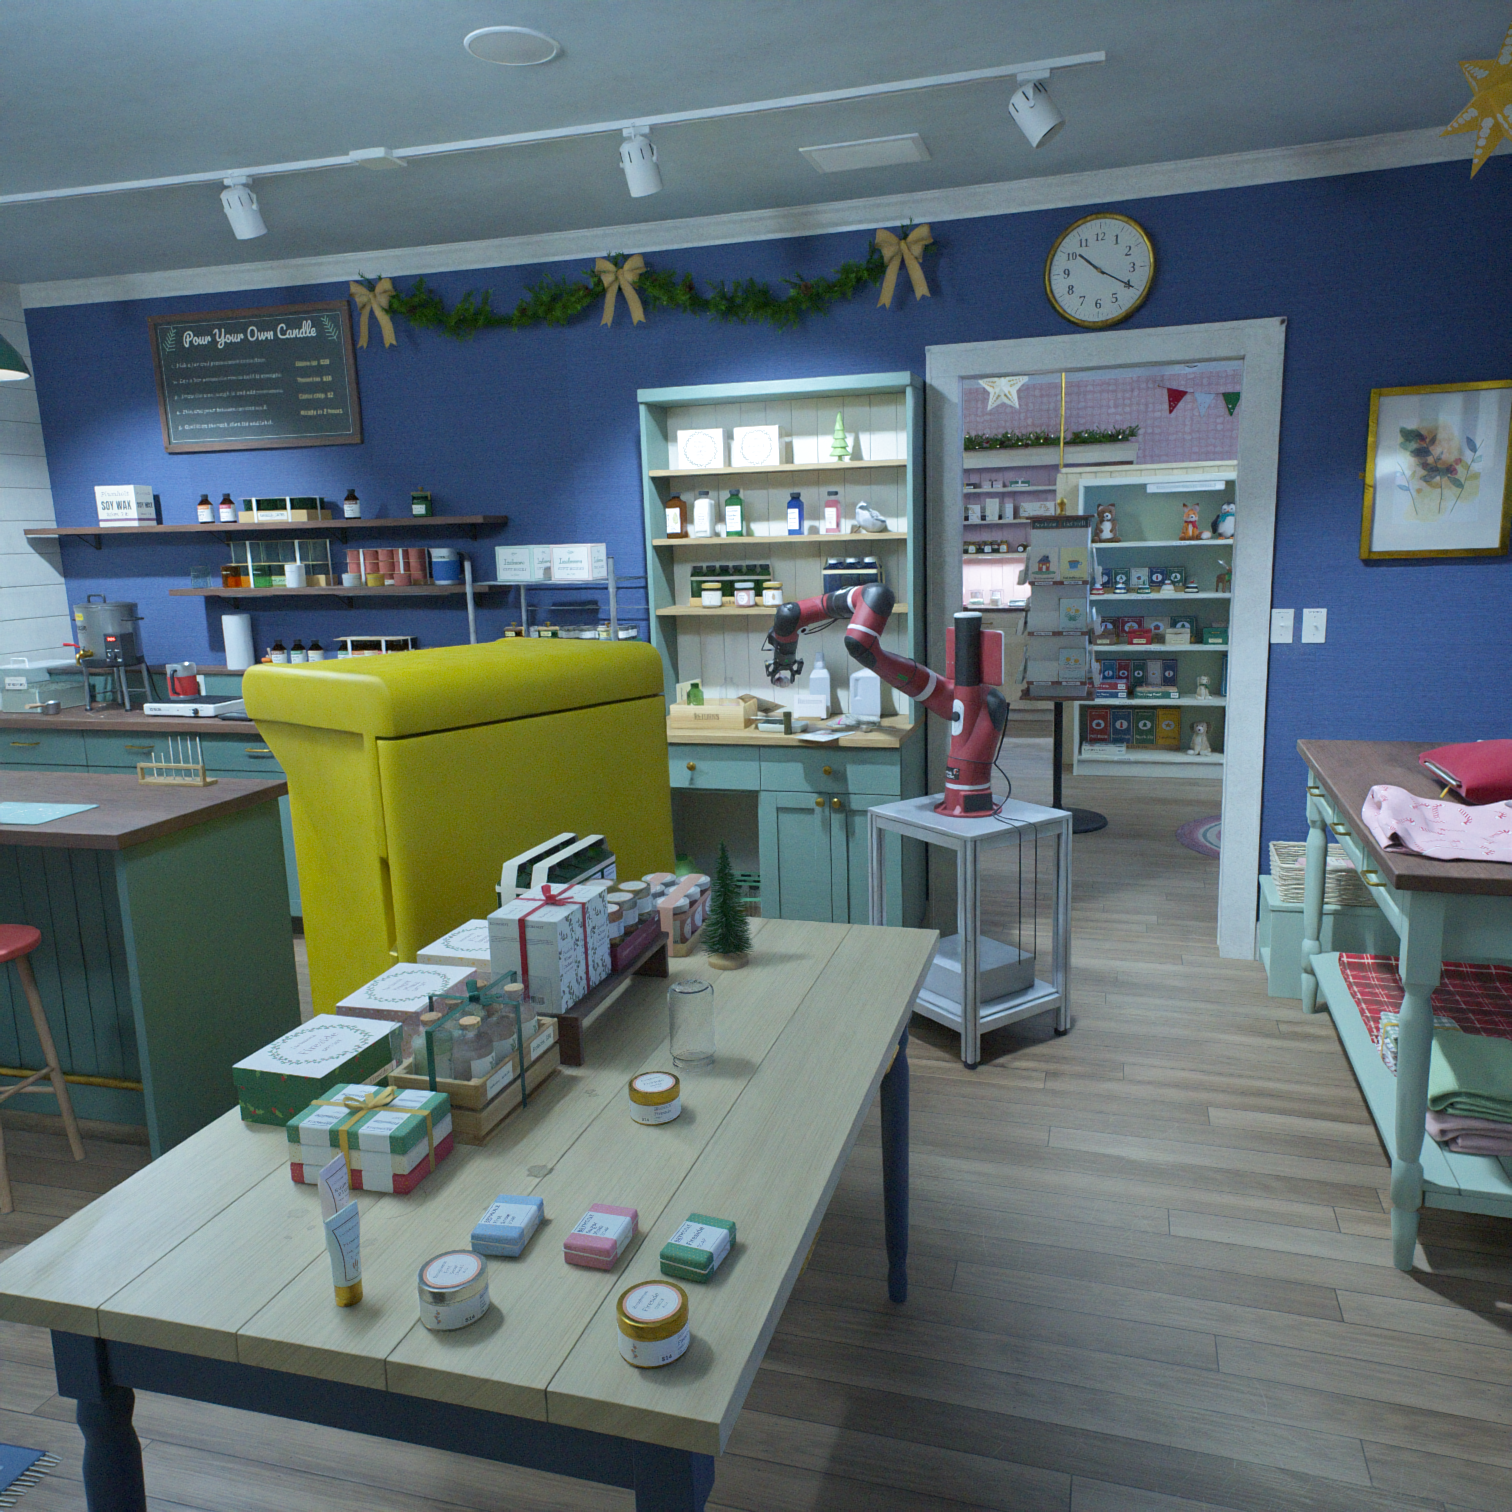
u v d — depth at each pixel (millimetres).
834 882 4217
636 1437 1164
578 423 4735
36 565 5455
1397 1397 2232
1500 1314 2451
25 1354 2476
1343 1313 2459
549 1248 1412
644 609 4799
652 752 3153
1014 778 7463
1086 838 6036
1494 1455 2100
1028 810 3693
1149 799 6811
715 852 4861
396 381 4928
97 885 3301
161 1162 1643
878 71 3040
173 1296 1355
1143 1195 2885
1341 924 3918
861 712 4444
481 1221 1423
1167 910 4916
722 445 4406
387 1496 2073
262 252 4768
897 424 4349
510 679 2811
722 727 4340
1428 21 2897
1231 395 9101
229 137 3411
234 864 3299
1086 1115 3269
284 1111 1719
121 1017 3364
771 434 4336
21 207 4091
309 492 5141
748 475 4542
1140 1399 2235
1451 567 3961
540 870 2351
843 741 4089
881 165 3800
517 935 1868
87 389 5364
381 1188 1541
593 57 2894
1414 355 3883
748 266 4432
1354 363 3933
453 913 2745
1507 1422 2172
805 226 4328
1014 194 4097
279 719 2923
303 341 4996
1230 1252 2661
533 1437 1277
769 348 4465
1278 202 3913
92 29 2697
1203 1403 2223
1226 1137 3140
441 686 2680
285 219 4285
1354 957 3693
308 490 5140
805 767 4169
